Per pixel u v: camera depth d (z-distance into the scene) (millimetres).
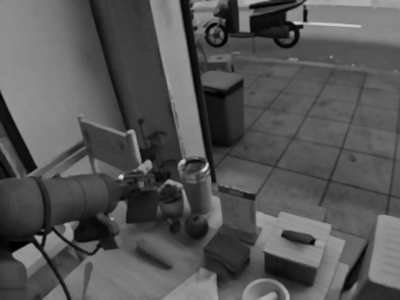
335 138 2281
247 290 604
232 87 2155
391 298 725
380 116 2440
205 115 1791
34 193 330
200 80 1668
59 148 1410
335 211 1677
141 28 1328
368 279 751
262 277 671
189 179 773
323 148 2199
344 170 1956
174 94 1491
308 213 1147
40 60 1233
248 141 2437
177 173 1778
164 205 844
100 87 1546
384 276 743
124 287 700
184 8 1468
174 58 1433
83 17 1362
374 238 858
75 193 410
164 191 852
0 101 1122
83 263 777
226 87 2111
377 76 3128
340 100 2784
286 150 2254
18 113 1198
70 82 1388
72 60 1370
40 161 1333
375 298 757
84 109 1490
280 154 2225
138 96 1602
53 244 764
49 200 352
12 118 1185
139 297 672
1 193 293
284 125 2557
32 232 323
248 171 2120
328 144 2233
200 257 749
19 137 1225
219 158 2303
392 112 2462
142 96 1583
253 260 716
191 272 714
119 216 1170
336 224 1597
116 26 1411
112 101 1635
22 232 307
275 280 658
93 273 745
